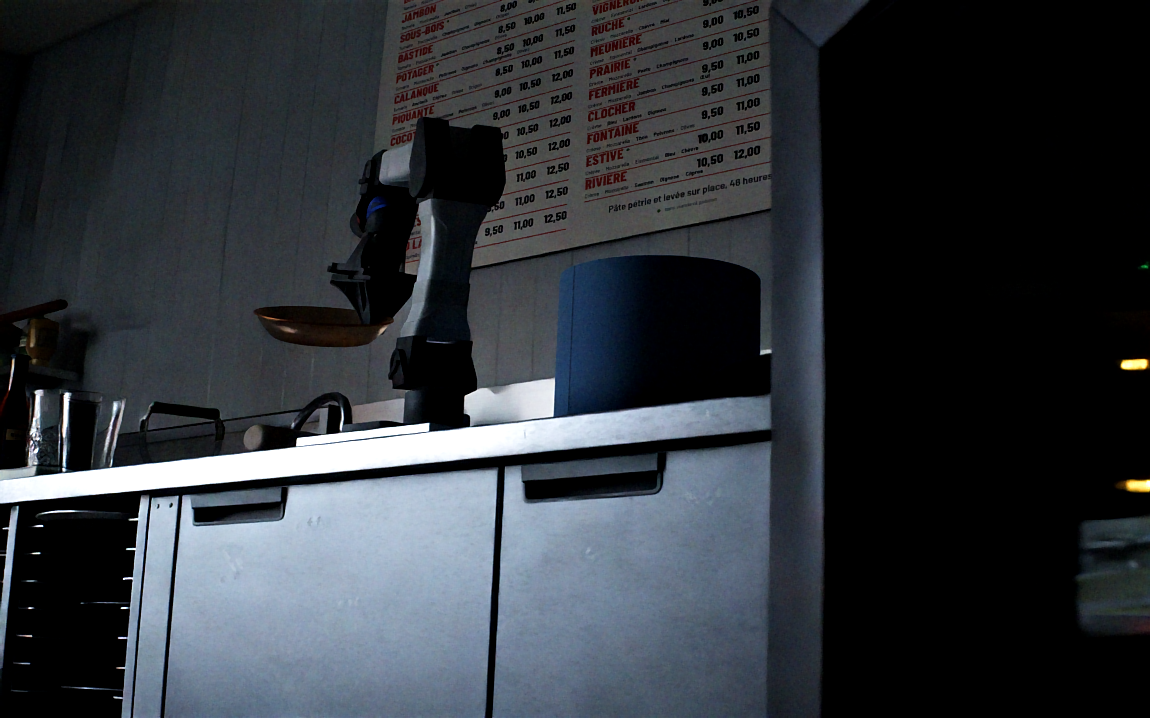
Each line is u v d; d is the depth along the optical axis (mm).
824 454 436
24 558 2125
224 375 3259
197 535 1861
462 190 1845
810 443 446
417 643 1592
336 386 3026
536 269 2765
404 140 3056
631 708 1406
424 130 1857
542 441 1520
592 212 2695
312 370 3084
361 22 3261
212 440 3149
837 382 442
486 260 2830
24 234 3946
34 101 4096
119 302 3581
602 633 1447
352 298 2091
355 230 2164
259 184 3344
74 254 3762
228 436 3119
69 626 2156
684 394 1522
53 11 3892
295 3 3433
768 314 2428
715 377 1359
